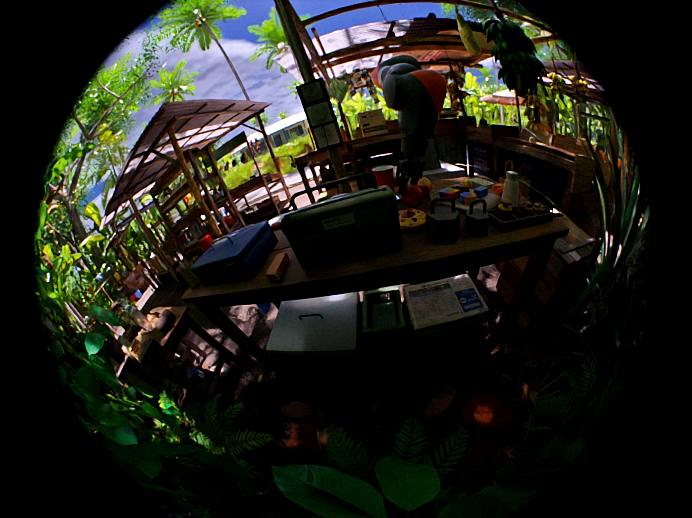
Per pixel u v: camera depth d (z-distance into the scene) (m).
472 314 0.646
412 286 0.883
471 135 1.299
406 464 0.177
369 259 0.385
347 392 0.814
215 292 0.462
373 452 0.522
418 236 0.399
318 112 0.519
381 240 0.362
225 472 0.168
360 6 0.345
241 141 2.444
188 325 0.760
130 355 0.373
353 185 1.813
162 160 1.836
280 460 0.529
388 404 0.707
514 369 0.564
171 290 2.593
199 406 0.750
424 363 0.820
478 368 0.674
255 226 0.536
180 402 0.810
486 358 0.693
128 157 0.914
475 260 0.357
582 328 0.416
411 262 0.340
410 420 0.585
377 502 0.085
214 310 0.592
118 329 2.168
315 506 0.072
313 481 0.122
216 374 0.833
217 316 0.600
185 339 1.038
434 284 0.847
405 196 0.491
